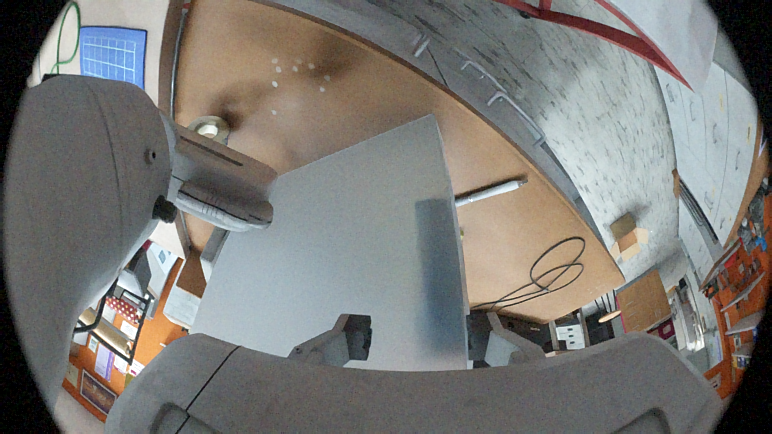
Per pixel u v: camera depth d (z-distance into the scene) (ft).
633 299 7.701
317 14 0.620
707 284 2.870
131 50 0.375
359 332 0.332
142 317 3.482
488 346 0.311
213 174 0.374
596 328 10.829
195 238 1.496
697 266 3.369
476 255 1.394
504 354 0.280
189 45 0.527
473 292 1.773
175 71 0.597
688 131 1.749
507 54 2.806
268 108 0.777
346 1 1.279
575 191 2.579
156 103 0.596
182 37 0.492
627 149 3.474
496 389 0.174
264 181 0.466
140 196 0.185
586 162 3.994
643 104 2.585
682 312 8.827
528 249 1.329
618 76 2.432
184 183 0.320
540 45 2.554
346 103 0.770
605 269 1.516
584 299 1.986
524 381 0.174
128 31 0.306
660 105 2.387
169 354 0.189
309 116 0.808
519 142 0.990
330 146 0.906
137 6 0.252
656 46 0.383
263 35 0.563
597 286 1.760
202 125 0.741
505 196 1.036
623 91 2.599
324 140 0.886
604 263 1.443
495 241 1.285
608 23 1.792
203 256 0.833
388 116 0.802
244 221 0.381
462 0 2.289
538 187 0.975
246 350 0.236
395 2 2.421
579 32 2.156
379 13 1.607
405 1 2.400
